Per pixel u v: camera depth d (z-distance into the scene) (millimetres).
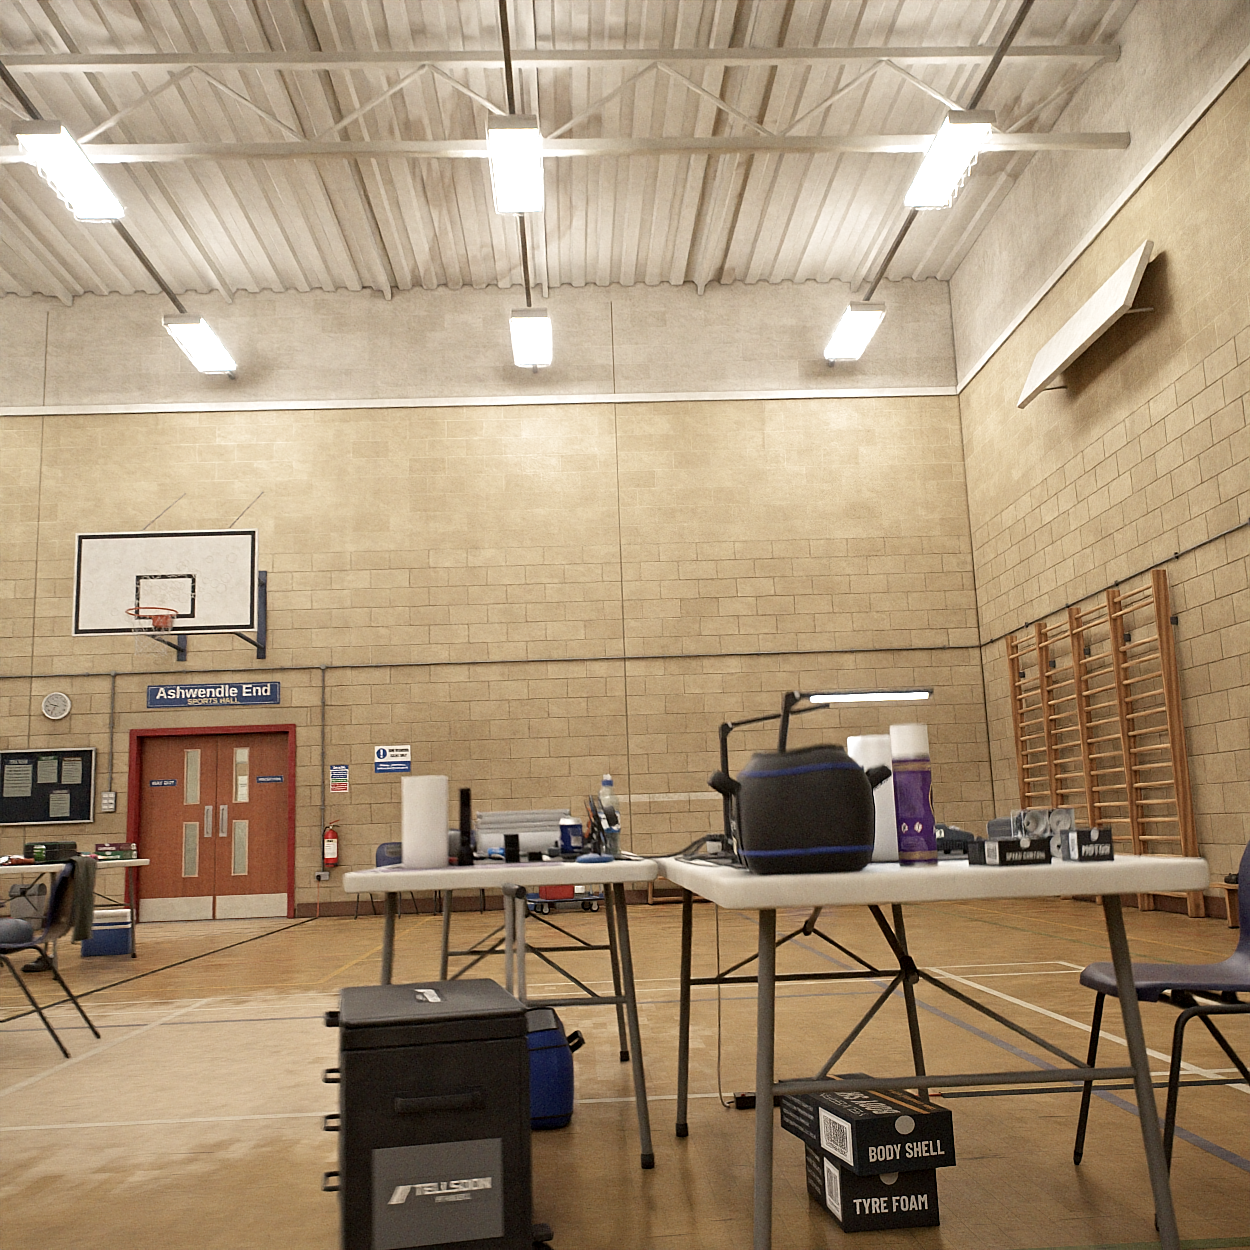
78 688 14039
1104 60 10533
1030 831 2145
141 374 14704
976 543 14587
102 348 14740
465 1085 2273
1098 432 11170
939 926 9530
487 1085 2282
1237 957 2900
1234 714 9019
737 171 12703
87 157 9871
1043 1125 3300
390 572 14414
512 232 13808
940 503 14829
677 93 11231
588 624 14403
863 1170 2435
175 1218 2765
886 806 2266
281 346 14834
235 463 14564
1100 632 11253
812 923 3153
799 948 8250
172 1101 4043
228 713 14059
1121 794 10922
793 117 11728
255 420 14664
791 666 14414
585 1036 5020
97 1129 3678
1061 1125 3293
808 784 1908
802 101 11429
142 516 14410
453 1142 2250
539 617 14394
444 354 14900
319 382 14776
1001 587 13789
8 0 9673
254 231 13500
